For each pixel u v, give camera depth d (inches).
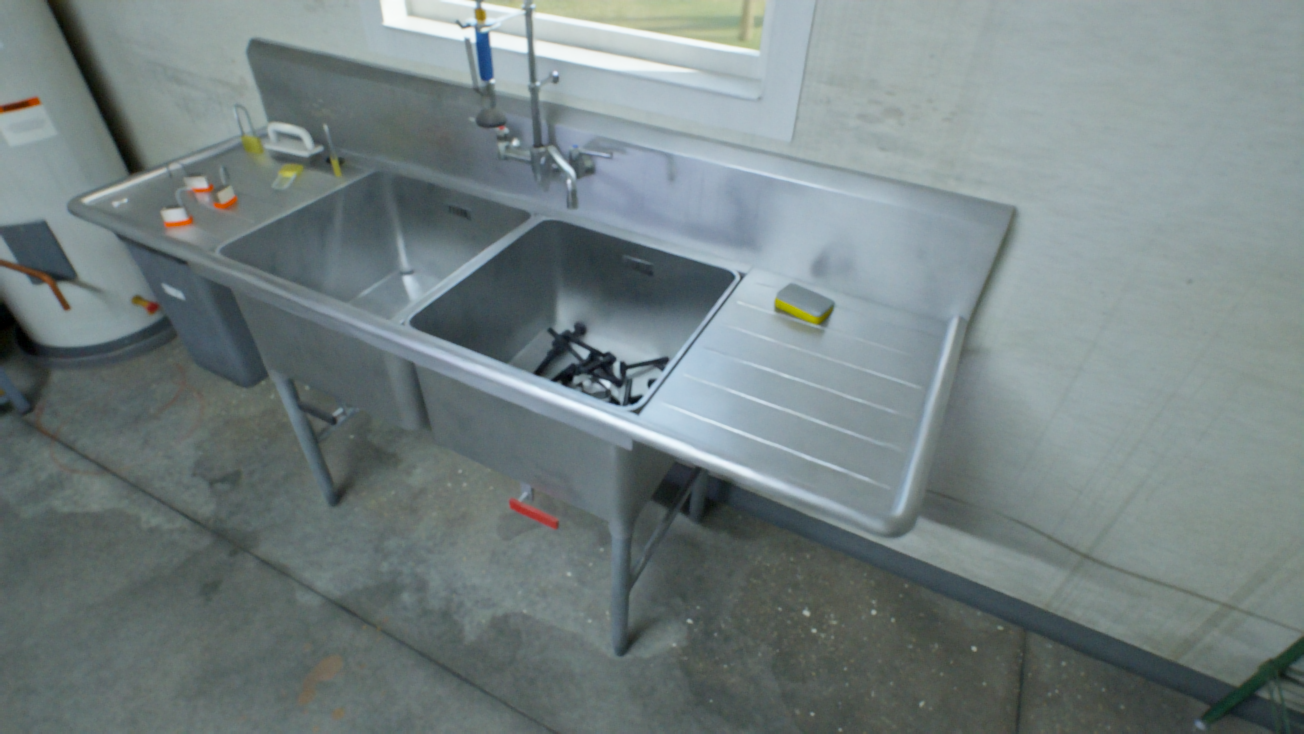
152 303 98.64
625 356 70.43
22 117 81.75
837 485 41.84
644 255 64.15
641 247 63.79
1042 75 44.89
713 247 61.99
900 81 49.00
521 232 64.47
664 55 59.81
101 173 91.69
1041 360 55.83
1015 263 52.44
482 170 69.66
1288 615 58.47
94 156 90.41
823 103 52.32
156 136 97.33
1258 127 41.36
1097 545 63.35
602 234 65.08
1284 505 53.38
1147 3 40.51
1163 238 46.95
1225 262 46.07
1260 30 38.93
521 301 67.58
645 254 64.03
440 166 72.08
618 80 58.95
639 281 66.20
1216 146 42.80
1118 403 54.90
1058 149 46.85
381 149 74.75
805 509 78.82
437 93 67.01
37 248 88.81
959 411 62.08
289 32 73.94
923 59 47.54
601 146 61.43
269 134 74.59
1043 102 45.71
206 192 68.59
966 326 54.79
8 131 81.35
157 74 89.02
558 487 55.27
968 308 54.14
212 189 69.14
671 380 48.86
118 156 96.09
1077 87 44.39
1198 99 41.91
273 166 73.75
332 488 80.66
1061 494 62.06
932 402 46.81
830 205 54.60
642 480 52.72
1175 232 46.43
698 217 60.93
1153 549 60.89
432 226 75.54
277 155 75.95
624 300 68.47
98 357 98.92
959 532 70.13
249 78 81.15
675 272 63.58
